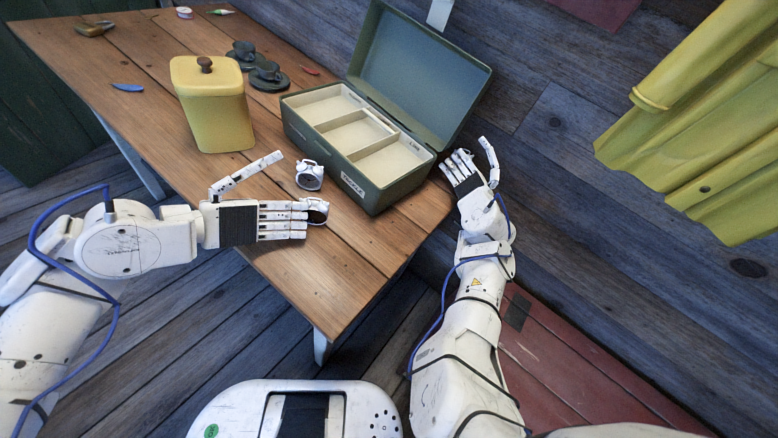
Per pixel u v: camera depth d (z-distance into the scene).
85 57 0.750
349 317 0.509
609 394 0.836
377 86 0.801
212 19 1.028
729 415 0.825
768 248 0.570
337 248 0.588
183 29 0.943
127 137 0.629
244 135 0.659
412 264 1.409
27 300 0.312
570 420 0.766
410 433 1.033
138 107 0.689
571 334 0.927
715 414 0.849
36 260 0.309
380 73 0.784
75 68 0.717
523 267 0.988
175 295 1.119
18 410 0.276
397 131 0.734
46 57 0.716
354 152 0.634
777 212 0.455
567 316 0.986
